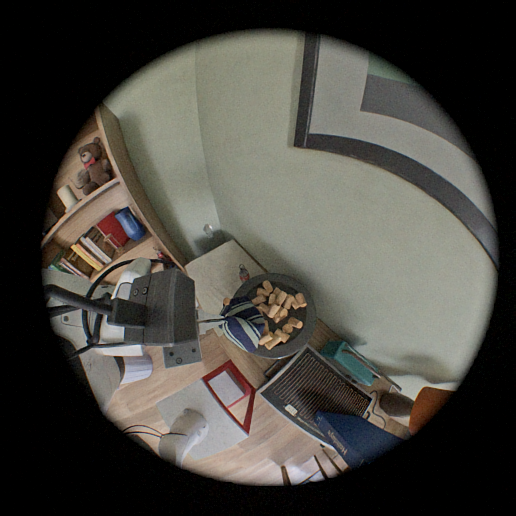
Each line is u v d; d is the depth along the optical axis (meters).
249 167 0.320
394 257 0.145
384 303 0.193
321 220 0.248
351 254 0.226
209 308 0.489
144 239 0.395
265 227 0.451
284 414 0.179
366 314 0.253
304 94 0.075
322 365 0.306
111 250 0.291
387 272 0.167
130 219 0.316
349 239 0.214
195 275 0.607
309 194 0.233
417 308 0.119
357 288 0.250
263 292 0.313
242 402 0.551
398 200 0.102
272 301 0.286
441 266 0.068
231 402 0.440
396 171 0.074
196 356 0.099
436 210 0.056
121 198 0.287
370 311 0.238
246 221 0.552
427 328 0.094
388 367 0.216
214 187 0.657
